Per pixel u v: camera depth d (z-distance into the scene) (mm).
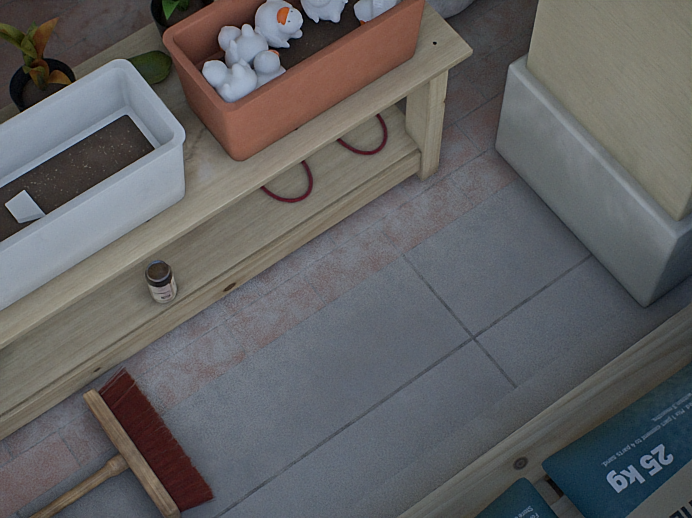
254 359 2729
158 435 2584
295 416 2671
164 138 2270
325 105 2435
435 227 2867
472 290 2797
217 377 2711
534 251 2838
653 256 2602
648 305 2761
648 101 2351
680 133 2321
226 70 2267
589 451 2405
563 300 2784
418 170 2887
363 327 2760
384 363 2722
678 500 2340
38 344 2617
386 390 2695
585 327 2755
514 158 2891
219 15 2333
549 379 2703
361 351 2735
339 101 2459
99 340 2620
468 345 2739
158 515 2579
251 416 2671
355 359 2727
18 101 2410
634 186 2540
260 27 2359
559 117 2618
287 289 2802
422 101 2668
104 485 2608
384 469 2618
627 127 2463
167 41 2288
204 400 2688
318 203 2759
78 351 2610
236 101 2230
